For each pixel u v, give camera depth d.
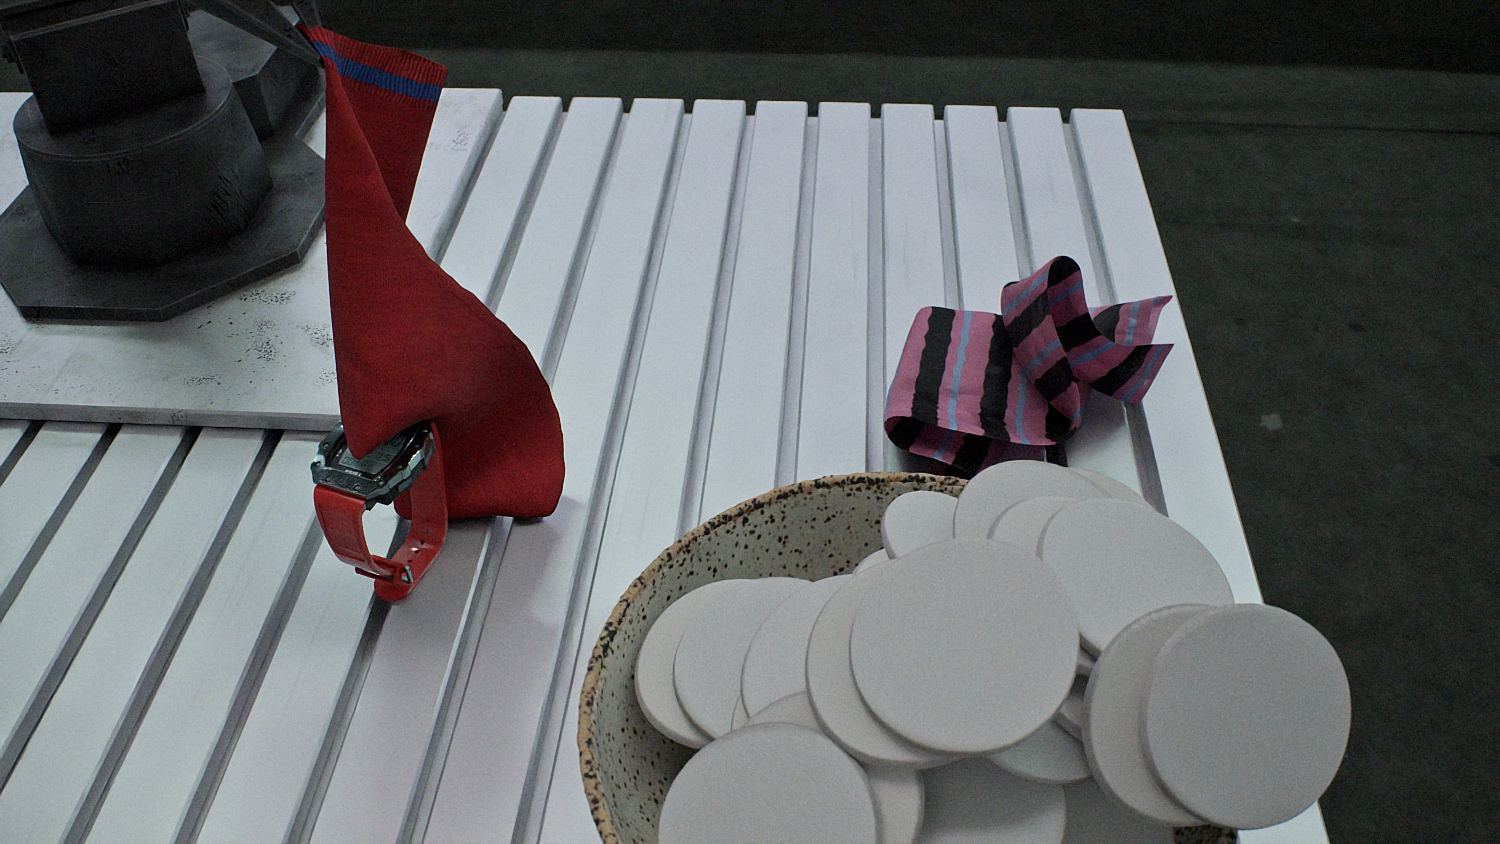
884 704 0.386
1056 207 0.803
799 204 0.813
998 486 0.461
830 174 0.836
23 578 0.599
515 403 0.611
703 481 0.630
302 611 0.571
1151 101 2.490
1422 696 1.453
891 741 0.386
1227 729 0.384
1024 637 0.382
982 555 0.398
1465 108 2.462
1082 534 0.419
